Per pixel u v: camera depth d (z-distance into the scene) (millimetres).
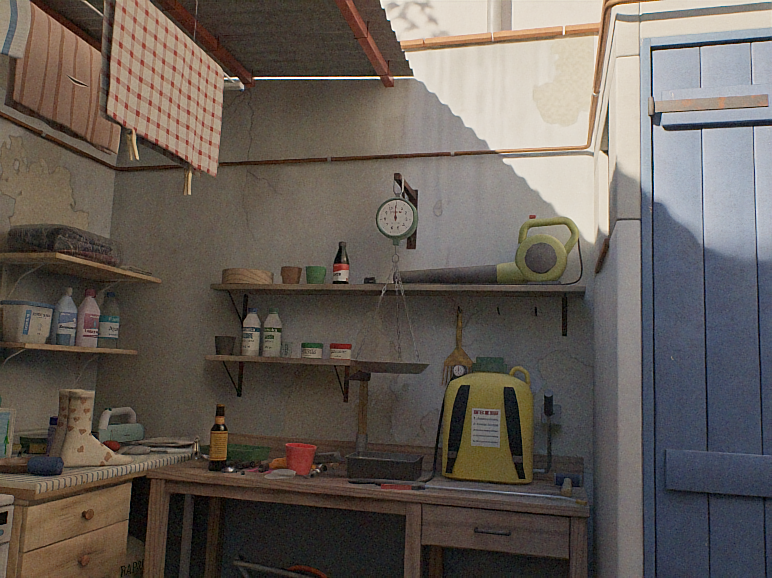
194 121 1536
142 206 3035
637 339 1484
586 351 2463
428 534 2023
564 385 2466
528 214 2583
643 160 1527
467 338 2581
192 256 2936
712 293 1463
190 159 1522
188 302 2912
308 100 2889
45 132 2673
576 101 2590
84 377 2906
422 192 2704
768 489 1373
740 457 1394
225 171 2949
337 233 2775
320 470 2353
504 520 1972
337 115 2844
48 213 2690
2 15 1053
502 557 2444
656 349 1478
